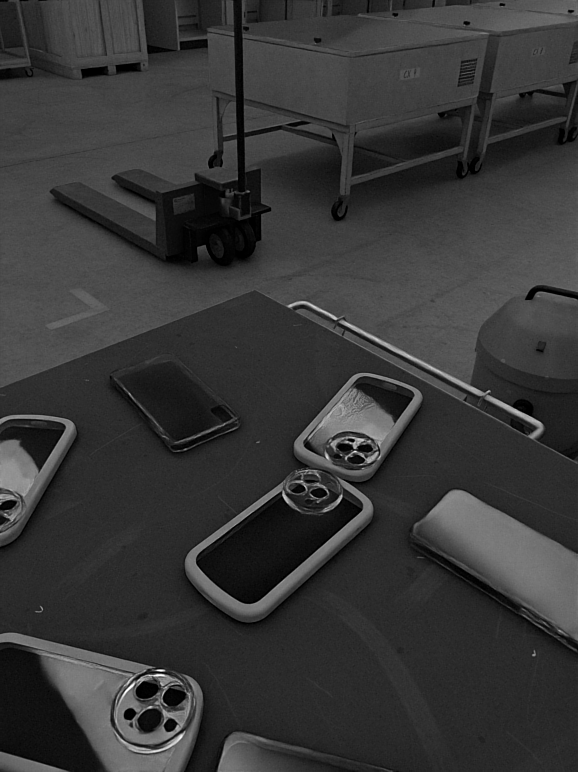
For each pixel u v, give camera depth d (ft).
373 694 1.404
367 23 12.477
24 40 20.304
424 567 1.687
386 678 1.435
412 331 8.012
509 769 1.282
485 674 1.446
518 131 13.634
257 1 29.178
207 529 1.782
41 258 9.603
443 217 11.226
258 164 13.588
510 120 17.109
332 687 1.416
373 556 1.714
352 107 10.089
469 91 11.918
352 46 9.980
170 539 1.751
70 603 1.581
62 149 14.281
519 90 12.951
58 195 11.282
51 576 1.646
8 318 8.128
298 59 10.363
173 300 8.584
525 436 2.132
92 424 2.150
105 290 8.791
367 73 9.985
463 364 7.418
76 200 10.845
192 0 27.105
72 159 13.682
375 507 1.859
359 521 1.763
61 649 1.438
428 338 7.880
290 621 1.549
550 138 15.665
